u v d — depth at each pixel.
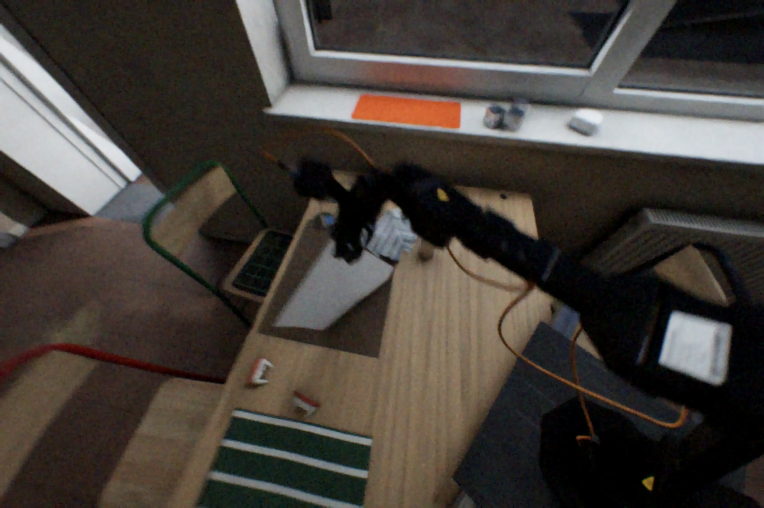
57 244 1.736
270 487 0.485
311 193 0.352
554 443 0.474
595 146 0.757
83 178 1.787
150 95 0.947
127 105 1.004
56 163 1.643
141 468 0.734
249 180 1.220
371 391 0.572
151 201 1.947
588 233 1.073
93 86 0.964
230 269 1.615
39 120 1.543
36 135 1.540
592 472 0.404
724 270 0.641
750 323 0.198
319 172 0.351
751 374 0.178
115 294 1.529
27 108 1.489
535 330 0.596
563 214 1.018
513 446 0.479
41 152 1.571
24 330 1.417
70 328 1.420
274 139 0.998
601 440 0.417
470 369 0.595
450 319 0.660
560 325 0.607
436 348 0.621
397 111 0.865
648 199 0.893
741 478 0.451
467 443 0.520
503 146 0.841
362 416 0.547
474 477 0.456
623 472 0.395
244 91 0.863
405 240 0.796
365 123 0.839
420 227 0.282
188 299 1.507
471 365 0.599
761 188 0.789
